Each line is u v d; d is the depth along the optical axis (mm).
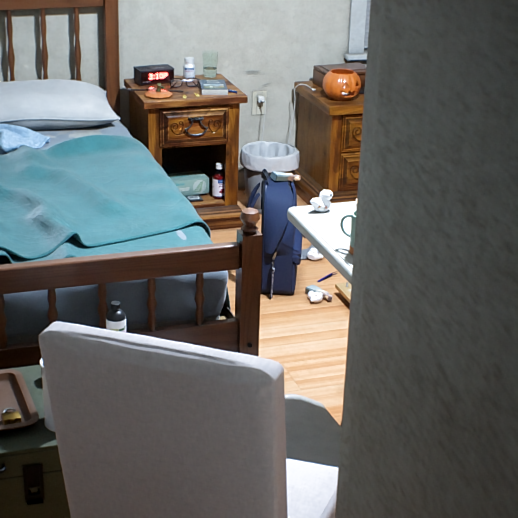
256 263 3337
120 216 3670
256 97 5354
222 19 5154
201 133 4794
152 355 1827
